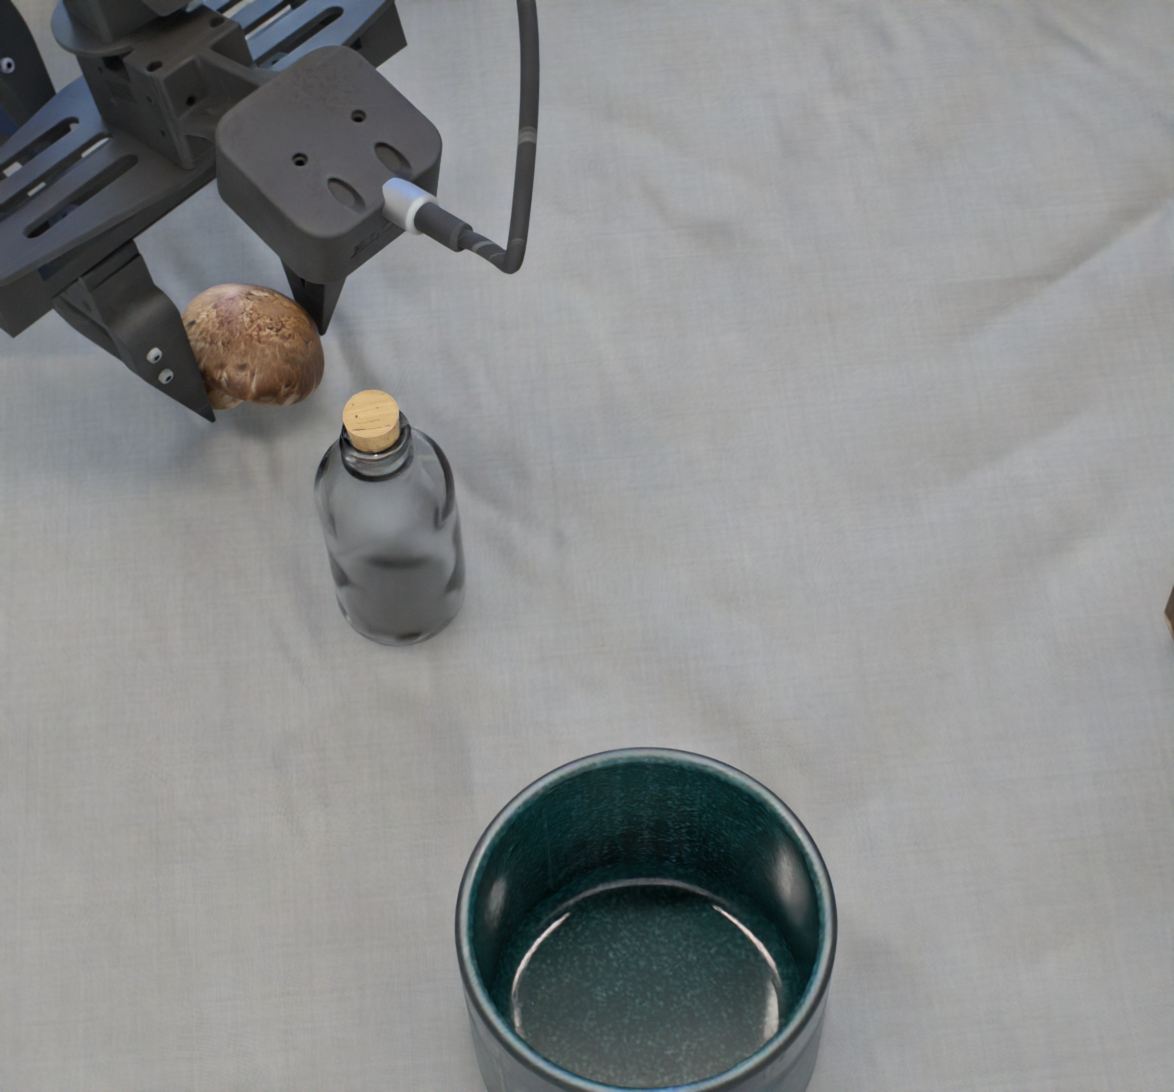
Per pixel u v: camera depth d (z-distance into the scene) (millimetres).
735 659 756
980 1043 695
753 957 701
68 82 872
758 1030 691
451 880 722
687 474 788
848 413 798
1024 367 806
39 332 820
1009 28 877
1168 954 707
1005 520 778
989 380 804
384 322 819
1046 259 827
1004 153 849
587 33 878
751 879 692
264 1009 704
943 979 705
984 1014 699
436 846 728
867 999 702
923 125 855
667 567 772
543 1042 690
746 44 875
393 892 721
